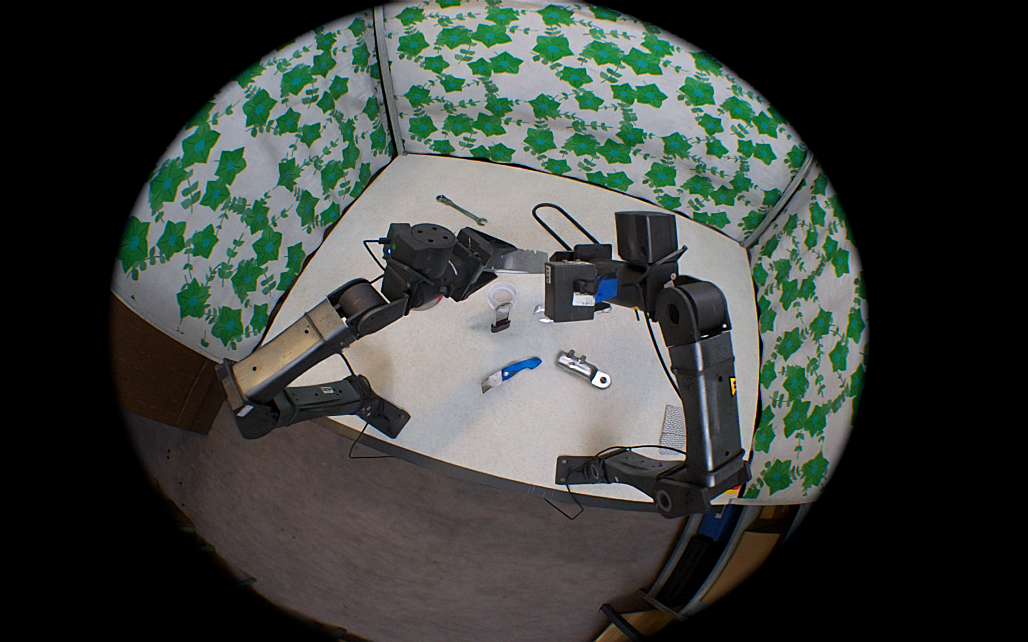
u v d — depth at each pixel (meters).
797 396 0.545
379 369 0.763
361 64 0.592
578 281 0.317
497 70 0.676
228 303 0.625
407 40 0.566
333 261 0.895
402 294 0.414
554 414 0.724
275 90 0.400
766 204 0.741
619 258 0.908
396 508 1.214
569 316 0.339
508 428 0.711
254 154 0.490
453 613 0.951
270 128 0.491
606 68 0.563
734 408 0.252
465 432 0.706
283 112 0.487
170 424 0.937
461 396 0.740
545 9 0.368
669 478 0.320
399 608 0.946
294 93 0.474
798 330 0.605
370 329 0.403
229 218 0.523
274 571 0.943
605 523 1.181
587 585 1.024
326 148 0.734
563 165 1.019
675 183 0.888
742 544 0.608
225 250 0.562
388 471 1.287
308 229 0.835
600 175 1.011
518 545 1.147
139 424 1.176
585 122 0.808
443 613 0.948
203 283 0.517
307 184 0.755
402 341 0.793
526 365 0.759
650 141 0.776
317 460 1.286
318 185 0.795
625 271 0.356
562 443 0.696
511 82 0.722
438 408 0.728
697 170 0.795
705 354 0.252
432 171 1.066
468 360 0.776
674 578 0.841
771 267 0.794
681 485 0.274
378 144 0.976
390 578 1.039
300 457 1.284
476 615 0.948
